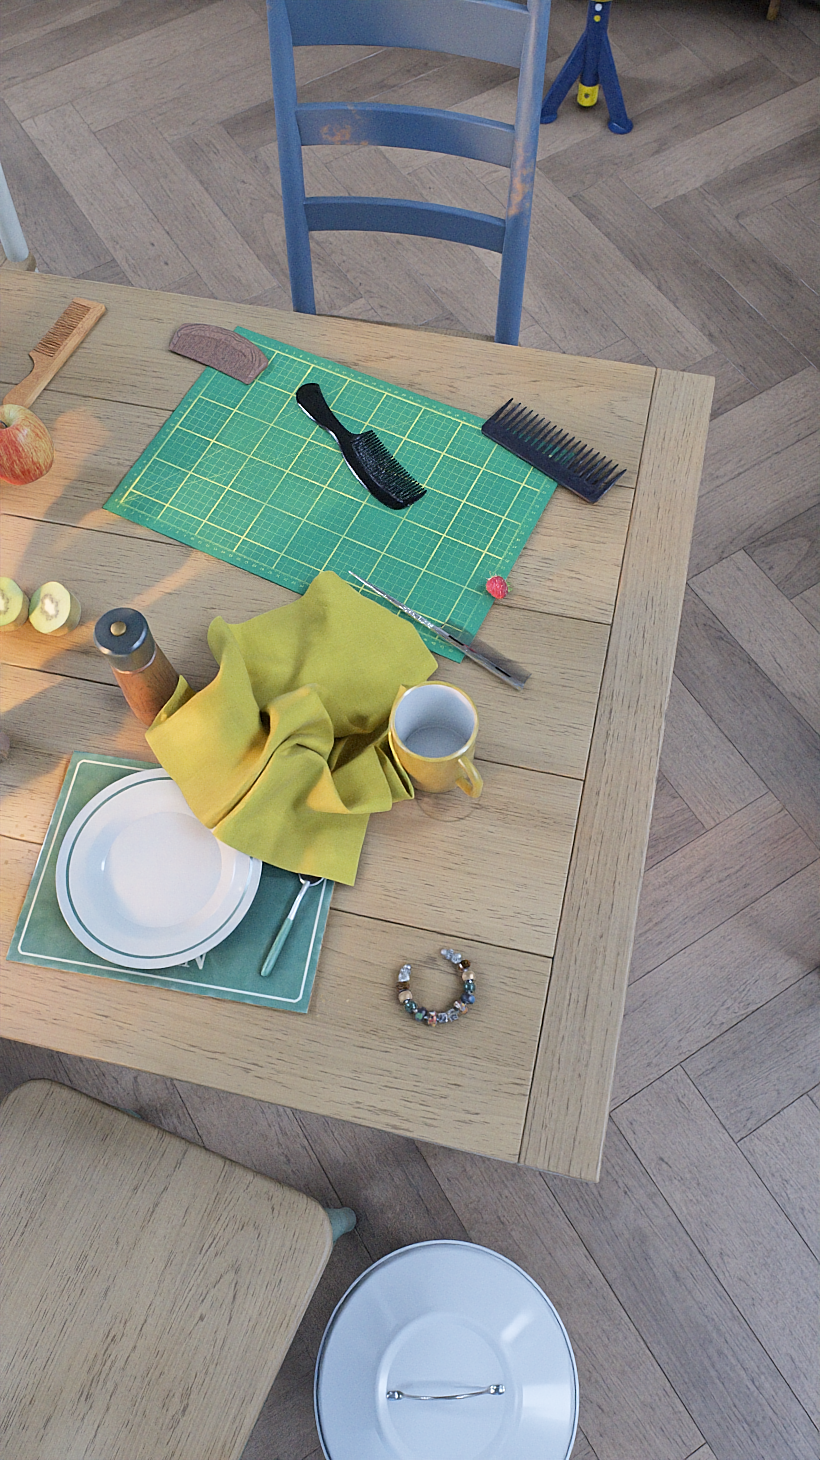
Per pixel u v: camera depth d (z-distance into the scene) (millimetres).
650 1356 1463
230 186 2432
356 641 1061
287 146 1410
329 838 980
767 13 2617
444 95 2540
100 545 1135
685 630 1926
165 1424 1058
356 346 1239
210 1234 1127
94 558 1128
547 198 2388
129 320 1266
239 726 971
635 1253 1516
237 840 952
